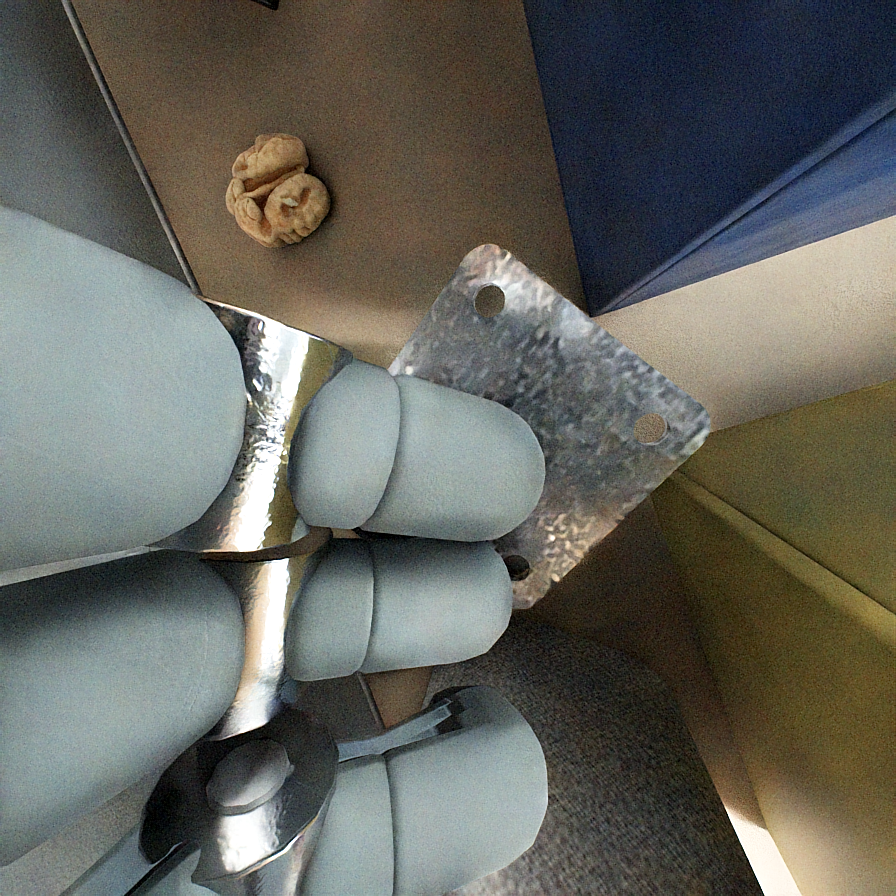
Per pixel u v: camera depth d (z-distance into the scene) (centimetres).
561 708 12.1
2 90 13.0
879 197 7.0
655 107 5.5
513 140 12.8
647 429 13.8
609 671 14.1
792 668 7.4
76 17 14.5
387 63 13.0
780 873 16.2
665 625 15.1
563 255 13.2
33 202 12.8
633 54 5.8
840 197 5.7
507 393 7.2
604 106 7.3
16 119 13.2
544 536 7.6
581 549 7.5
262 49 13.6
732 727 15.1
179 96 14.3
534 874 8.2
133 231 15.9
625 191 7.3
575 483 7.3
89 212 14.4
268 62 13.6
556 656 14.1
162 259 16.7
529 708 11.8
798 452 9.8
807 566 6.1
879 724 5.4
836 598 5.4
